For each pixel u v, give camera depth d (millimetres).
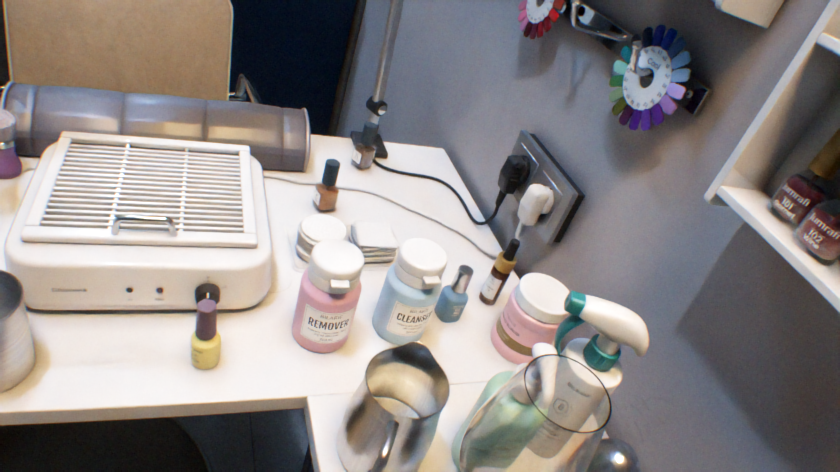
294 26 1632
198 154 645
